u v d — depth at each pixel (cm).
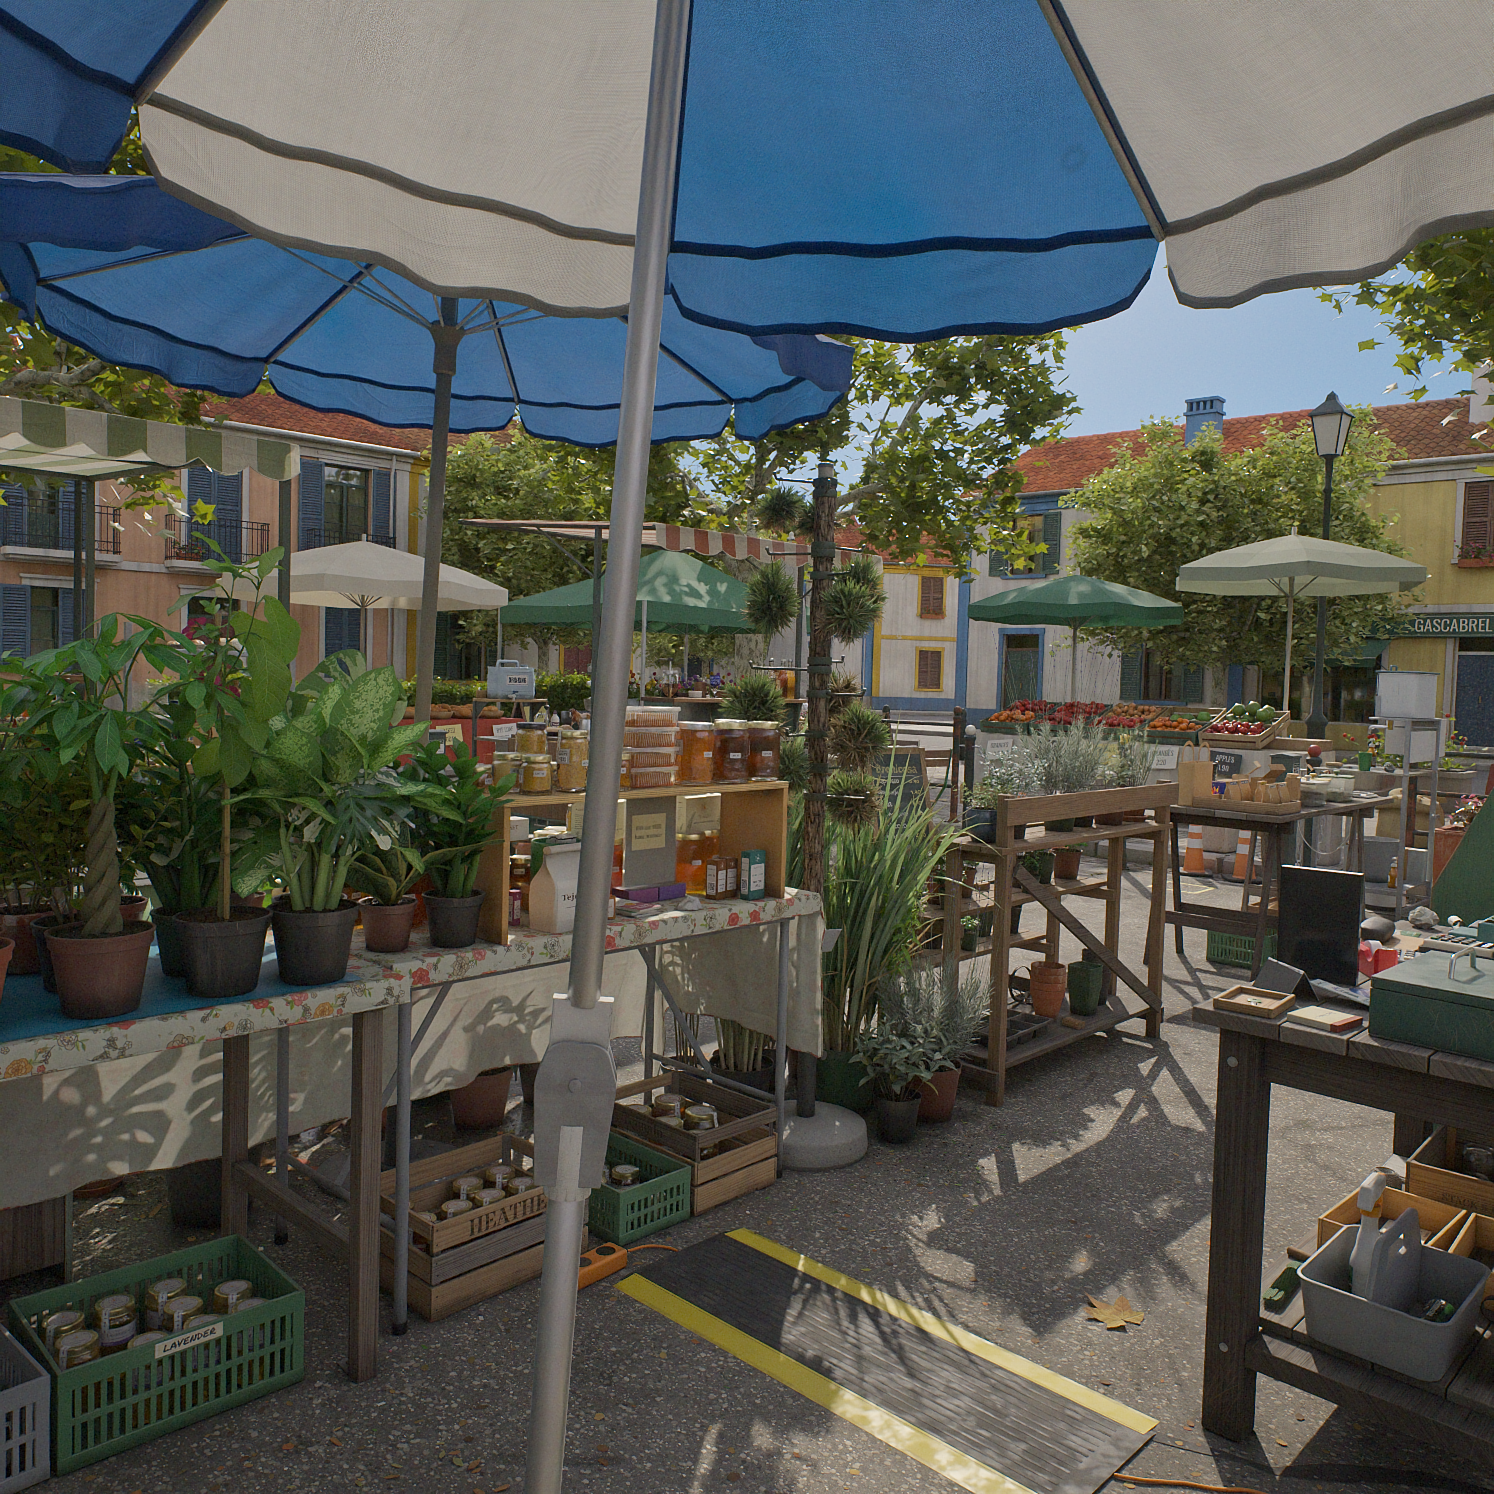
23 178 227.9
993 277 164.5
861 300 169.1
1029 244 163.0
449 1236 241.3
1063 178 153.9
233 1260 238.1
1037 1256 275.1
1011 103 144.6
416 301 339.8
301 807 203.6
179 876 215.1
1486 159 119.8
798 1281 259.5
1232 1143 208.4
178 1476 192.6
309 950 207.2
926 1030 351.6
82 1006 184.6
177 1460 196.4
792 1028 323.2
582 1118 87.8
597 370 363.7
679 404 375.3
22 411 456.7
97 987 184.5
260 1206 288.7
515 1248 253.6
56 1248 248.6
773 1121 309.9
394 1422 207.9
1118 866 459.1
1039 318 164.0
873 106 147.8
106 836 188.1
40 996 197.2
